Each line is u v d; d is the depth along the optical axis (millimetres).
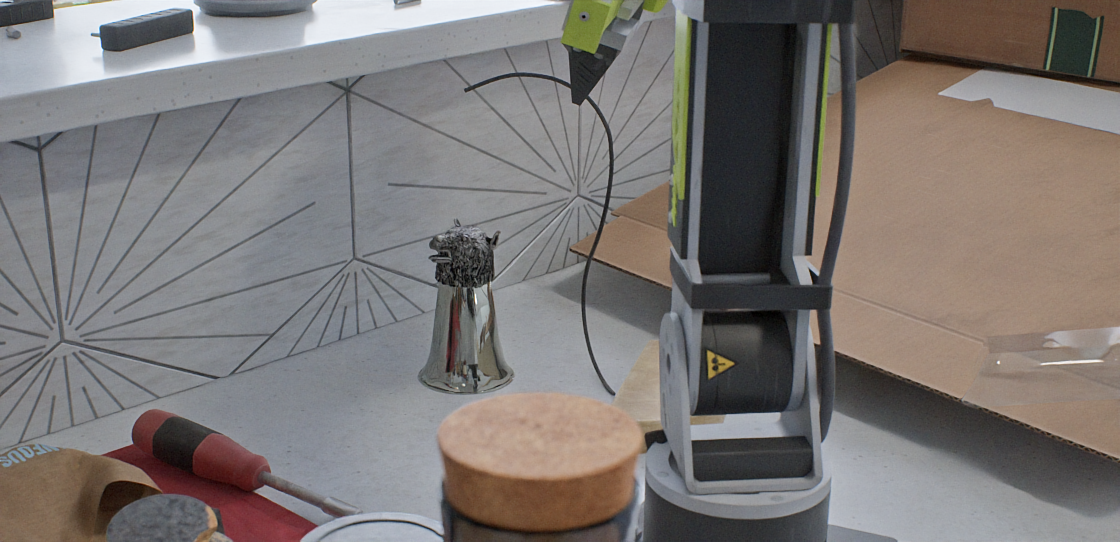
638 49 1364
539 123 1304
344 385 1136
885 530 942
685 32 738
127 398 1092
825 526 808
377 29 1128
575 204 1362
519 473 452
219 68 1029
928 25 1497
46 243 1016
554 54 1294
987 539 933
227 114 1086
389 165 1202
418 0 1239
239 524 942
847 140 733
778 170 797
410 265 1246
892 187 1302
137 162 1047
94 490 903
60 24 1137
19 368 1027
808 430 793
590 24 923
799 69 773
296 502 970
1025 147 1324
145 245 1069
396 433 1062
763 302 768
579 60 1016
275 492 982
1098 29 1392
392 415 1089
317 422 1078
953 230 1222
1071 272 1140
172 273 1090
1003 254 1178
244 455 974
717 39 770
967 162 1317
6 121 935
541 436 475
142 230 1064
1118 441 953
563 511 456
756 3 712
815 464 784
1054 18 1415
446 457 465
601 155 1368
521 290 1323
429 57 1153
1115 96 1380
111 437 1054
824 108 757
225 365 1145
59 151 1004
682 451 782
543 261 1354
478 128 1256
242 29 1125
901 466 1021
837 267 1203
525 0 1242
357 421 1080
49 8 1154
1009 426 1079
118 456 1025
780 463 785
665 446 832
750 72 778
